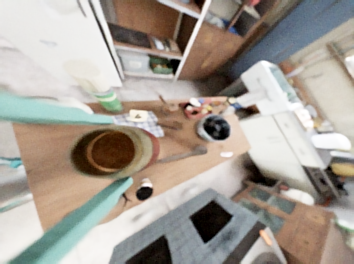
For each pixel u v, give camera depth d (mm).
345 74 952
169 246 669
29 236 641
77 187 321
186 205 1027
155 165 435
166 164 456
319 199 1105
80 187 324
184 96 1523
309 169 1121
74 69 210
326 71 1032
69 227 51
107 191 81
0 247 591
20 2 426
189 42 926
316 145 1015
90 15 516
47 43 585
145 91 1278
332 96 1055
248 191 1252
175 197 1061
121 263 641
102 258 738
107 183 353
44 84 889
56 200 296
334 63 979
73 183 320
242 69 1794
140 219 891
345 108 1016
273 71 1326
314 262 558
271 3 851
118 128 87
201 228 738
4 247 596
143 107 489
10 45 871
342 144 878
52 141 328
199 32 899
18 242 620
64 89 938
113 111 413
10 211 639
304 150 1063
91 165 92
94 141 102
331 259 592
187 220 841
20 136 303
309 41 1110
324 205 1081
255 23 980
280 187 1224
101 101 322
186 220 843
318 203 1137
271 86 1094
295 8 1110
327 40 958
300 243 651
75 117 61
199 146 557
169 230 790
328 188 1046
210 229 707
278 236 717
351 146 1066
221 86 2002
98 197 74
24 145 301
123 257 673
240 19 1069
